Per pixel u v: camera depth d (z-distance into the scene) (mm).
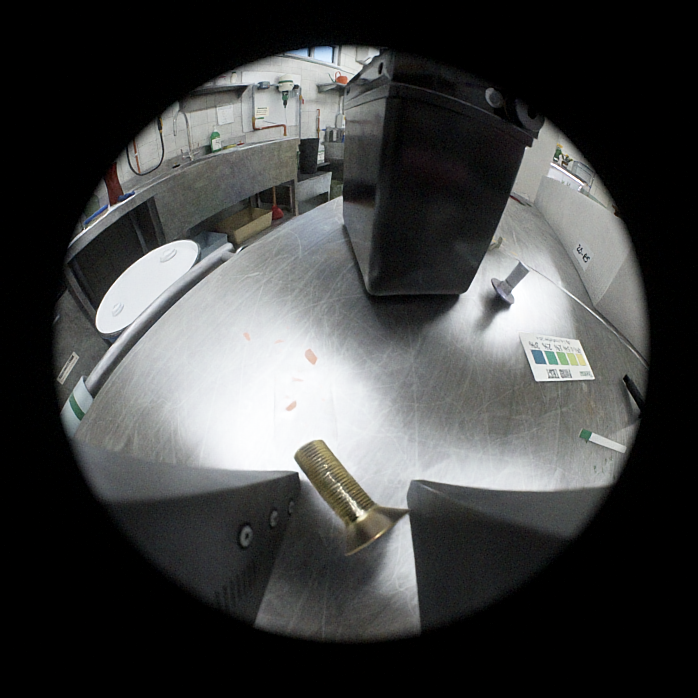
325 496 77
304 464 86
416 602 55
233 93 877
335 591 61
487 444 106
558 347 151
